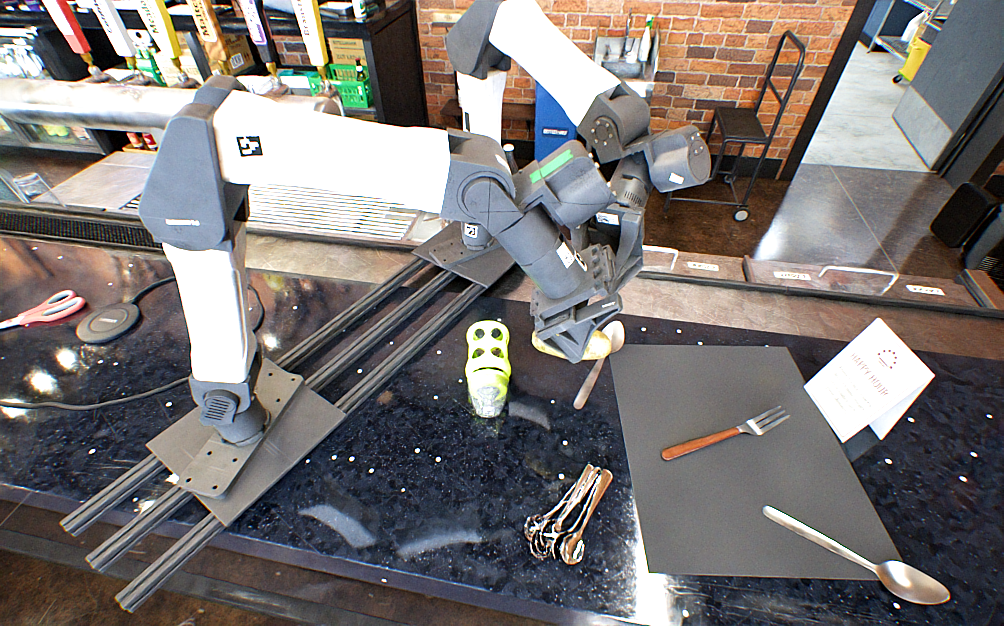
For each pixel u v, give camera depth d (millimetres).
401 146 392
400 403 732
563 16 2923
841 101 4378
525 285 950
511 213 427
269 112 374
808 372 765
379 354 805
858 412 652
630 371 768
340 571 613
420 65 3253
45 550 1406
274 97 990
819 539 575
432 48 3202
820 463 648
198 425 678
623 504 614
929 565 557
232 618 1461
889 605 528
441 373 774
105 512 611
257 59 3427
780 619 520
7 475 655
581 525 585
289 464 632
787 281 1315
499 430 695
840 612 524
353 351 783
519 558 569
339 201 1555
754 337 821
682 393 735
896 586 537
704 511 603
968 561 559
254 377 594
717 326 841
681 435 682
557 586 546
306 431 668
